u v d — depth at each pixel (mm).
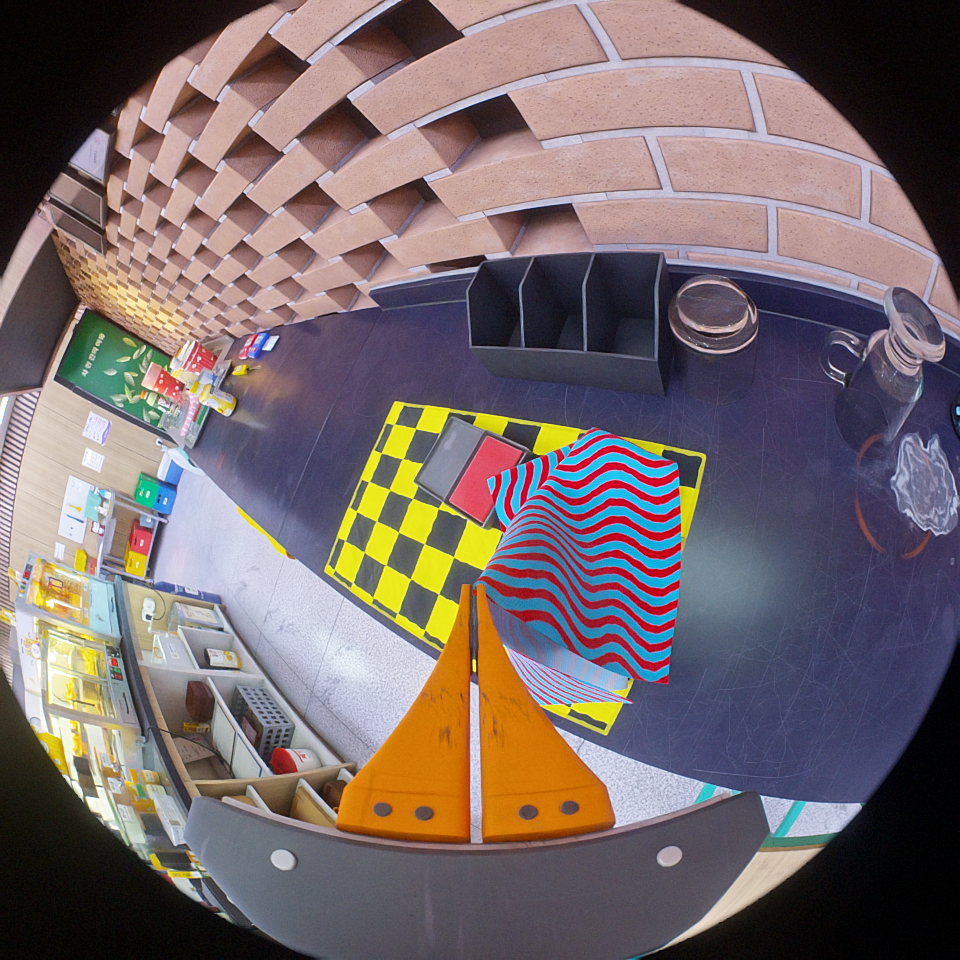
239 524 2493
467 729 95
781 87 79
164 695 1184
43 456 2310
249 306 919
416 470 464
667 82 137
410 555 426
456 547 399
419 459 468
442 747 86
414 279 542
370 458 517
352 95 225
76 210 361
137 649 1175
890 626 150
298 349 791
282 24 111
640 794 809
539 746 86
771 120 115
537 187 306
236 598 2229
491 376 456
